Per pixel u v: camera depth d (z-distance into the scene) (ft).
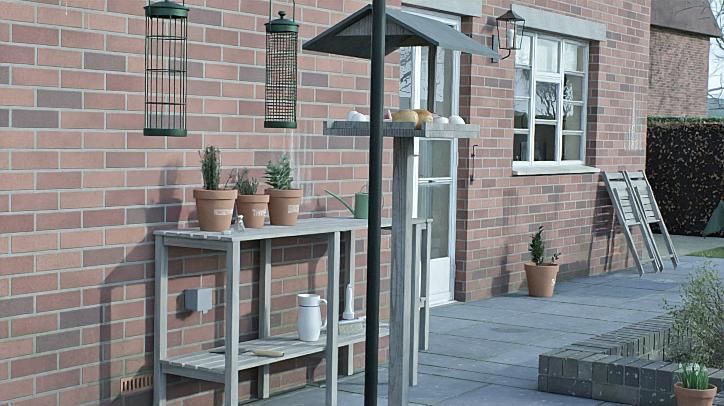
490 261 29.288
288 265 18.242
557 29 31.698
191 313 16.472
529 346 22.520
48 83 14.179
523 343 22.834
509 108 29.719
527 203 30.820
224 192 15.635
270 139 17.724
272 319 17.980
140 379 15.717
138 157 15.476
